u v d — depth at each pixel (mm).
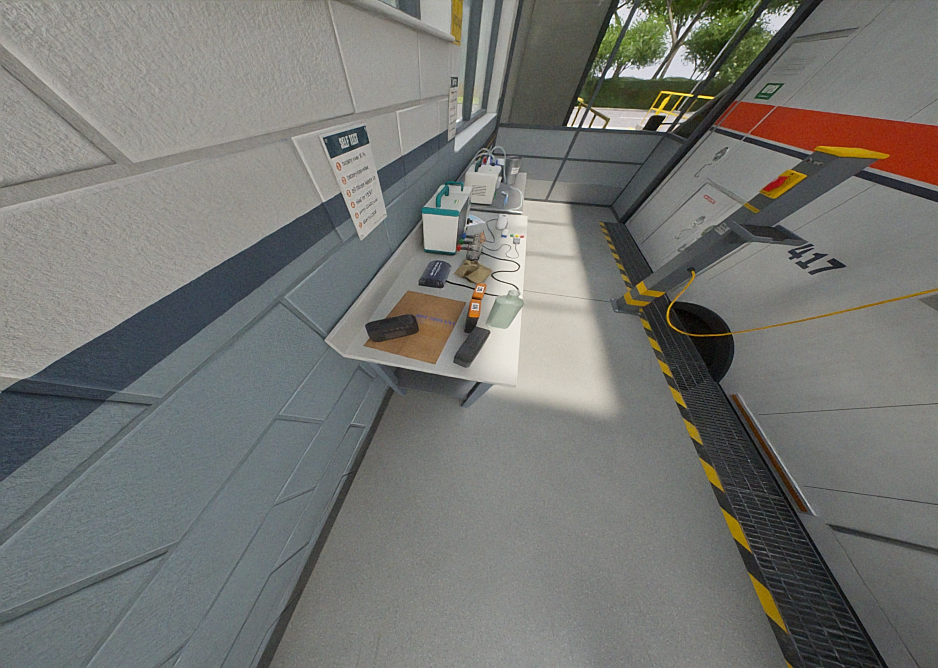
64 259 176
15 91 144
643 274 2193
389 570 854
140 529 274
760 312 1301
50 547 209
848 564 842
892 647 732
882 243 959
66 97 161
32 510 195
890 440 828
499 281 807
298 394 496
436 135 888
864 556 817
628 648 746
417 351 597
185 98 216
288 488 552
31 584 204
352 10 369
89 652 259
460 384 1061
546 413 1262
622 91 13888
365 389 875
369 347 604
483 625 772
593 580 846
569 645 748
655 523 957
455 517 959
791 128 1396
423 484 1034
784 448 1073
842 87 1217
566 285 2040
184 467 304
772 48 1607
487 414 1252
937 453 745
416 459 1100
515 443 1156
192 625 386
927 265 848
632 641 756
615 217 3041
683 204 2063
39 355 177
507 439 1168
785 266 1248
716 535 936
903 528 765
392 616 782
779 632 773
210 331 290
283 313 396
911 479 773
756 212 1038
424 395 1320
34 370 176
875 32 1150
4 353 163
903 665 710
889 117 1032
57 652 233
